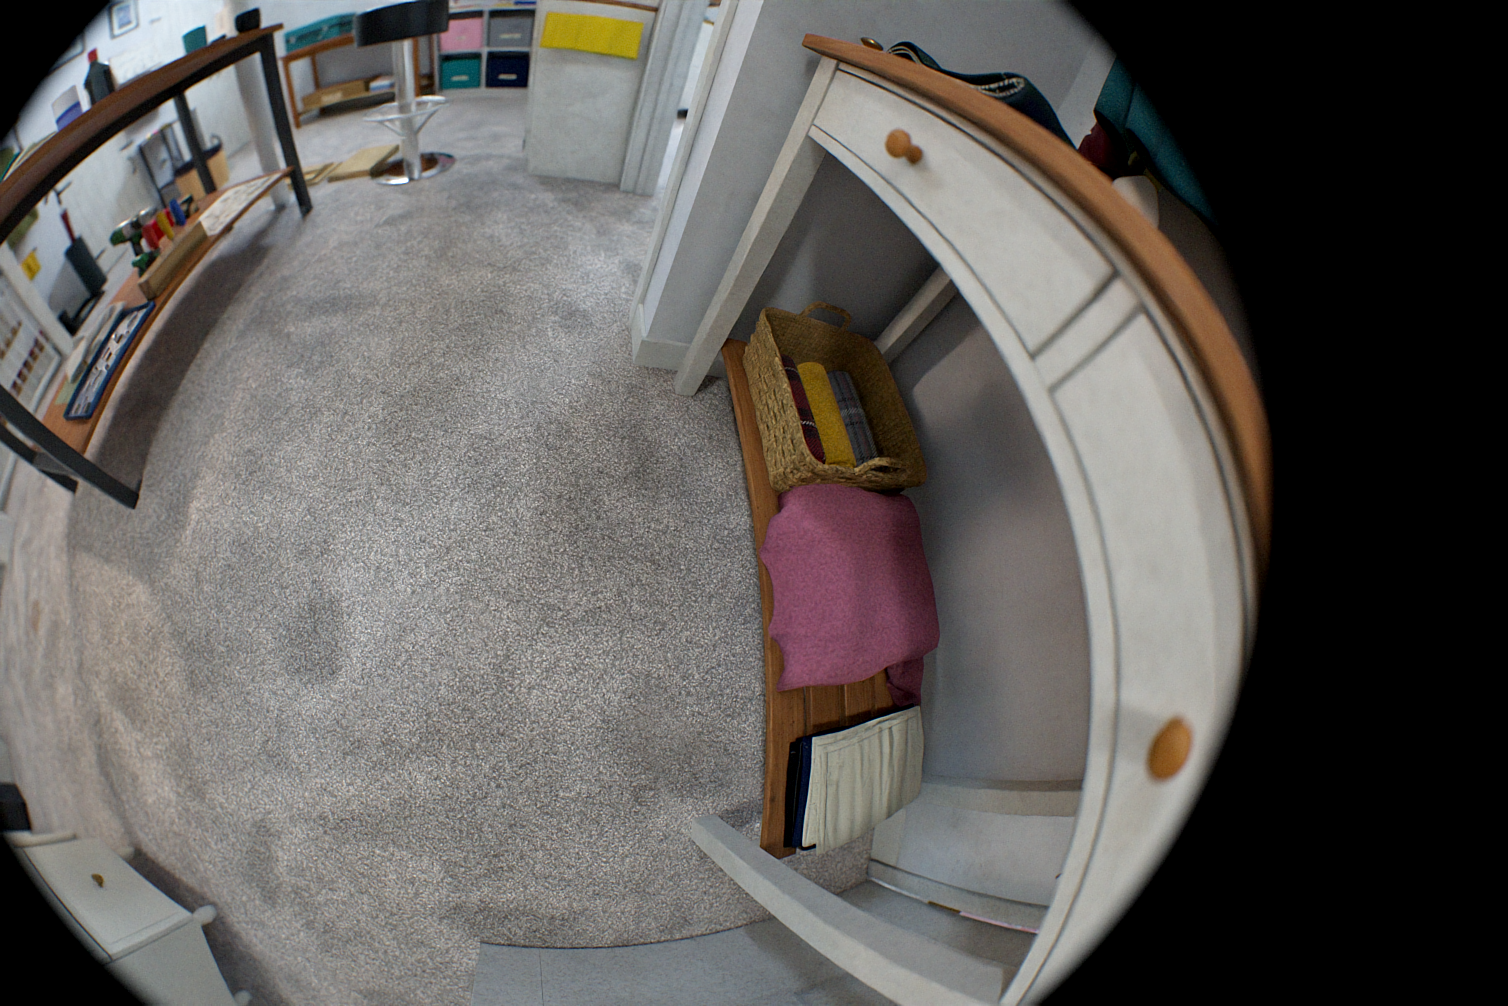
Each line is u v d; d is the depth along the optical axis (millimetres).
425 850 435
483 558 665
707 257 619
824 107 267
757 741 587
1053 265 93
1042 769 208
